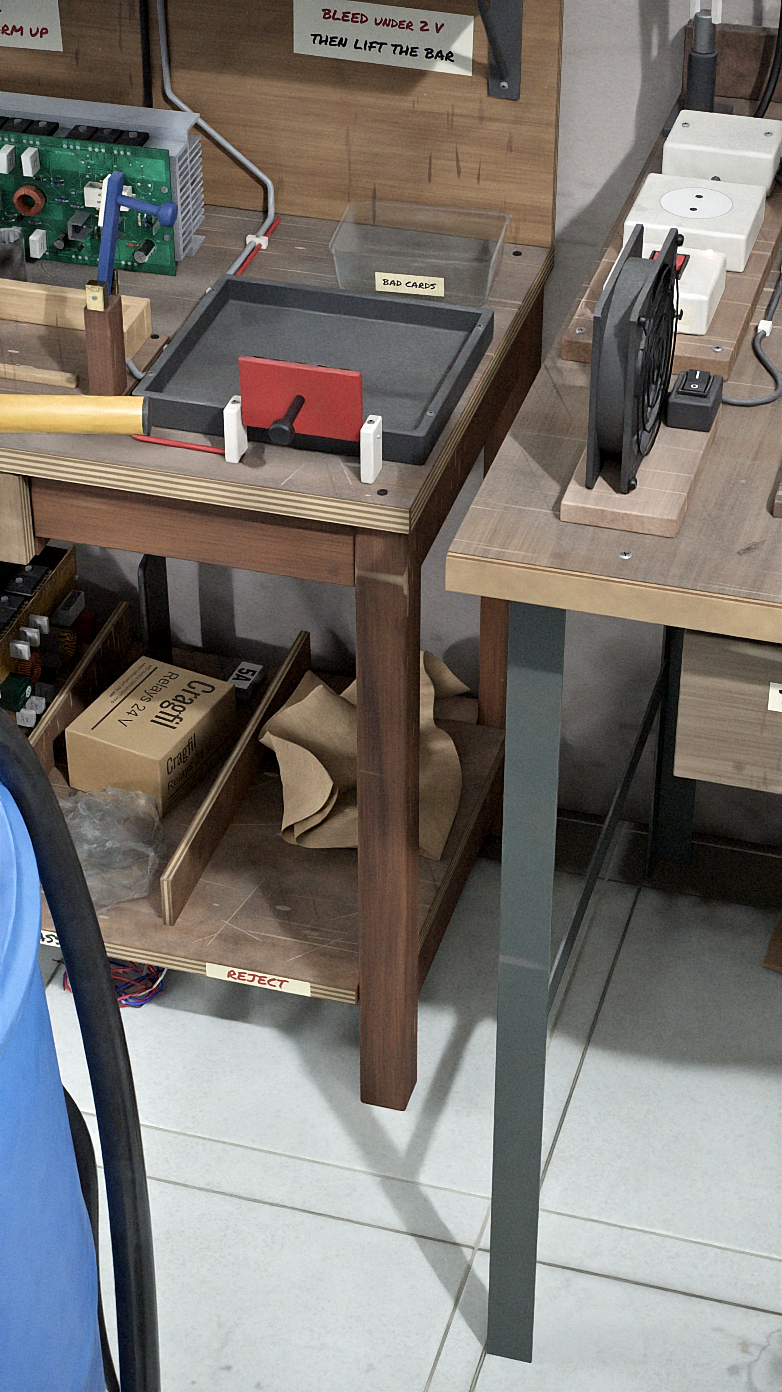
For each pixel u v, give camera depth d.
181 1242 2.216
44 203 2.263
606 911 2.561
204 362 2.133
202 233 2.338
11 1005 1.129
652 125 2.249
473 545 1.629
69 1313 1.254
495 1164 1.995
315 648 2.665
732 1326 2.142
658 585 1.593
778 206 1.980
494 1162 1.994
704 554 1.620
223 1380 2.097
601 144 2.272
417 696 2.114
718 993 2.466
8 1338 1.177
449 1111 2.340
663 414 1.731
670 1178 2.275
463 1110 2.341
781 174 2.026
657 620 1.602
